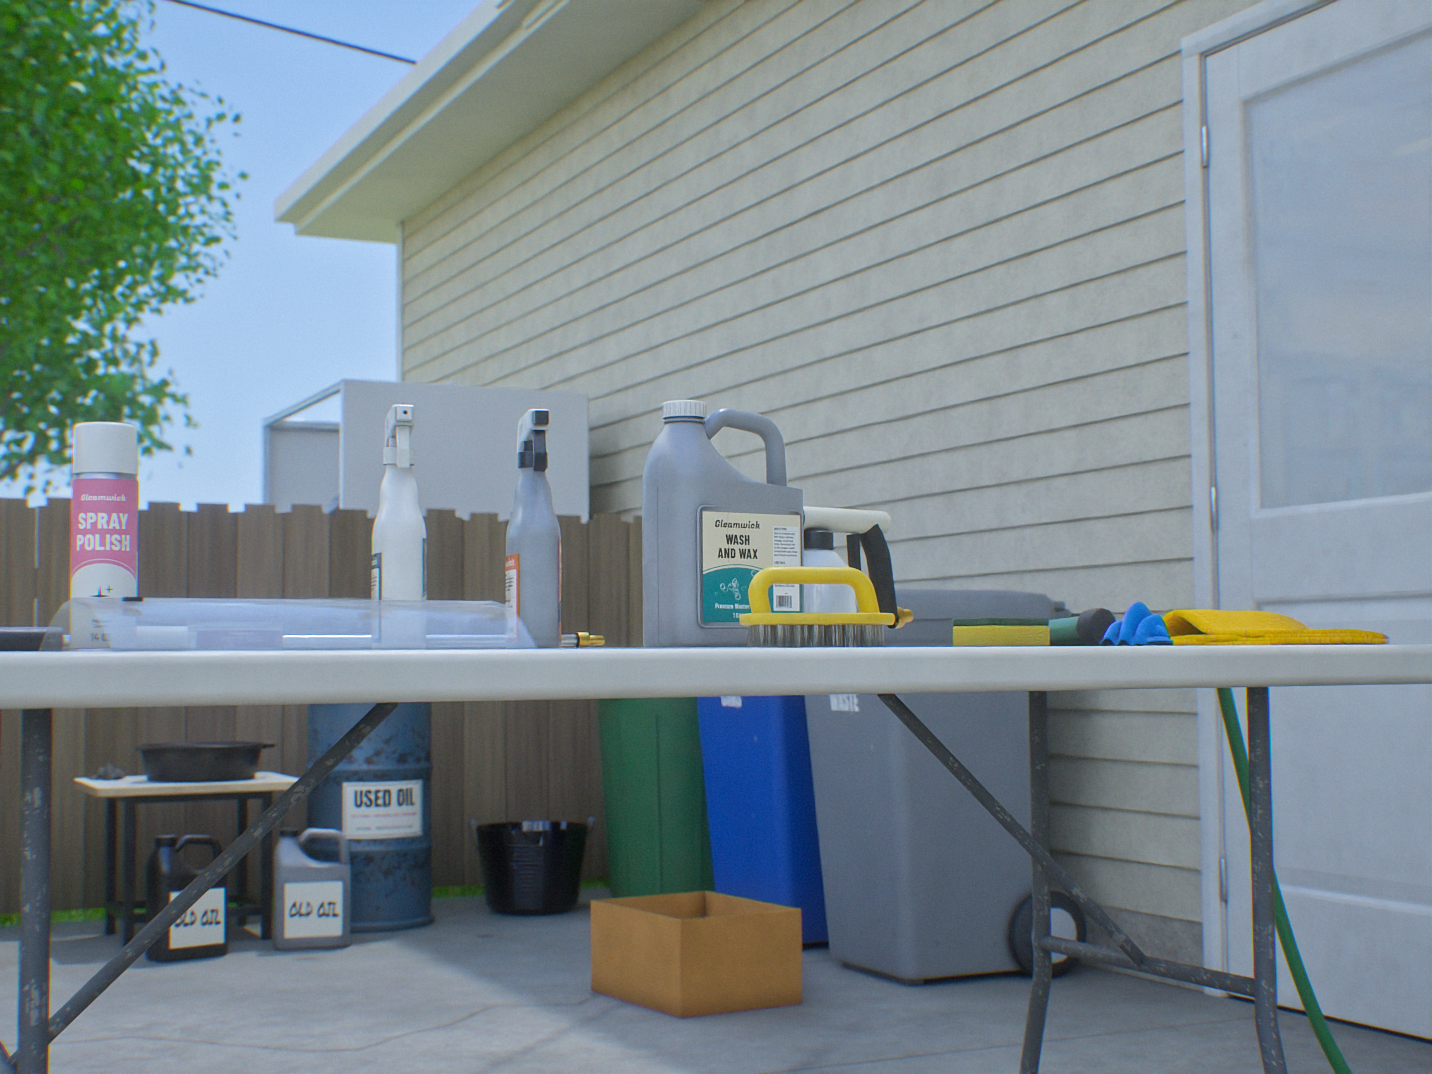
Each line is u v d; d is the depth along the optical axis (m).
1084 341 4.592
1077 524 4.606
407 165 8.649
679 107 6.715
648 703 5.477
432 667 1.653
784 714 4.762
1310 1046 3.567
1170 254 4.302
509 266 8.279
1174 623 2.318
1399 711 3.673
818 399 5.781
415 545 2.067
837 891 4.484
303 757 5.805
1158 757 4.306
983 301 4.977
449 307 9.046
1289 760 3.939
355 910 5.190
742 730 4.890
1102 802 4.486
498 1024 3.853
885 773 4.257
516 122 7.976
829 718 4.473
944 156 5.173
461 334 8.864
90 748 5.536
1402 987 3.648
